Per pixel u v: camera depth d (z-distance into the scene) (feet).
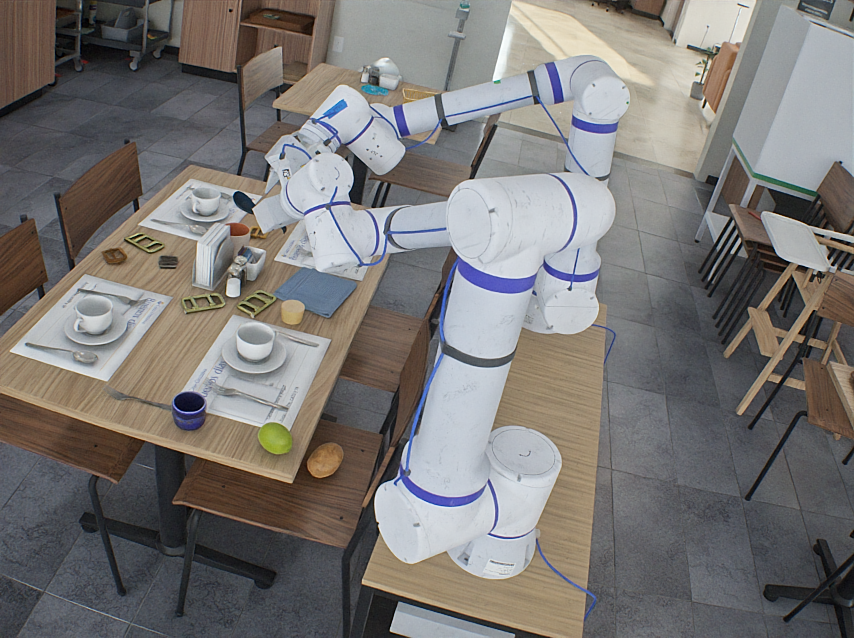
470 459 4.129
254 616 6.368
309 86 10.995
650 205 16.481
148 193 12.308
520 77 6.340
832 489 9.484
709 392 10.848
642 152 19.532
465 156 16.526
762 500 9.054
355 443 6.467
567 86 6.261
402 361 7.573
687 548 8.140
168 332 5.617
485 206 3.306
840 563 8.313
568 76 6.227
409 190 14.447
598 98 5.802
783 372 11.761
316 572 6.934
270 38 18.136
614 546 7.981
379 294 11.206
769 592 7.613
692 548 8.153
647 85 26.282
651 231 15.287
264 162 14.205
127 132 14.176
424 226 4.716
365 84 11.581
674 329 12.164
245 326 5.522
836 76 11.403
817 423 8.195
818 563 8.260
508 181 3.421
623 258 13.946
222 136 14.854
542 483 4.620
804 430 10.516
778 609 7.567
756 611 7.501
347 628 5.919
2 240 5.752
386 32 17.809
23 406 5.878
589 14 36.984
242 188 7.830
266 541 7.104
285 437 4.747
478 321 3.641
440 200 14.357
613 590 7.455
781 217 10.418
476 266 3.520
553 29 31.241
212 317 5.894
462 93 6.371
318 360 5.736
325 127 5.829
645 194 16.980
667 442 9.680
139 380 5.107
